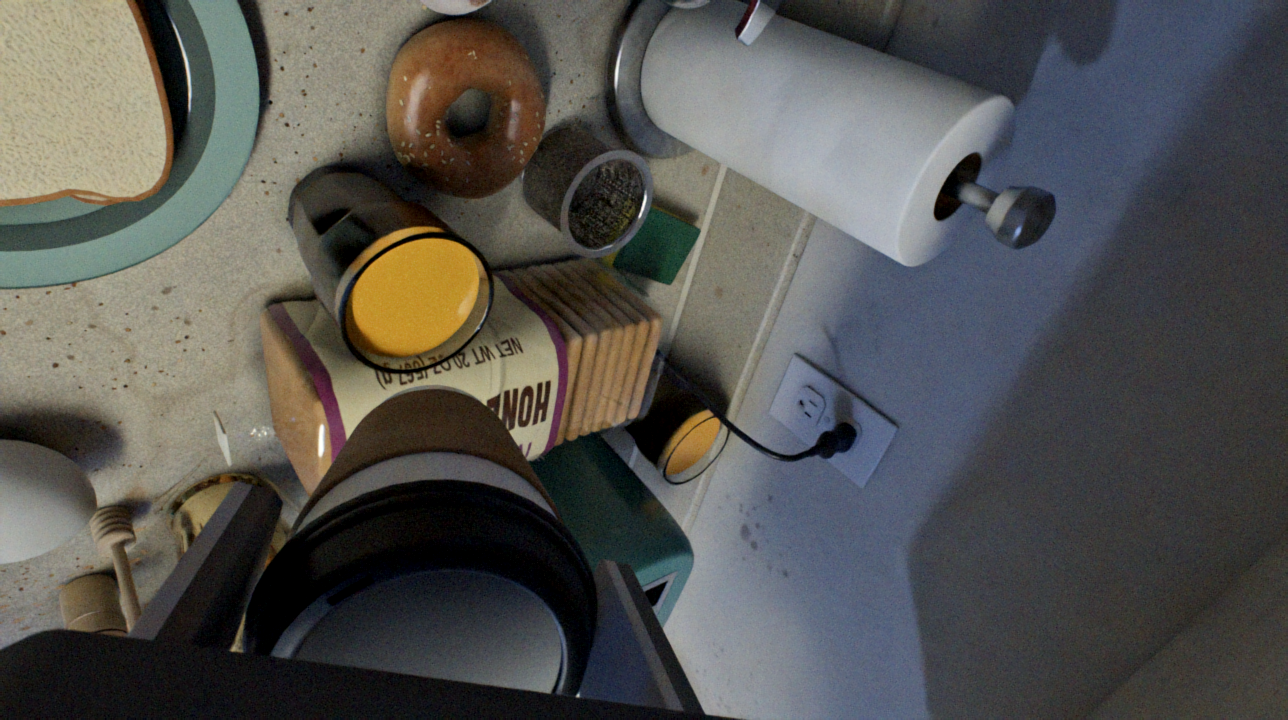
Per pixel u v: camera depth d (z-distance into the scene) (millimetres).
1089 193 424
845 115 373
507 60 388
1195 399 405
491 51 380
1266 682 233
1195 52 374
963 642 552
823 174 388
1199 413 405
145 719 65
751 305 619
